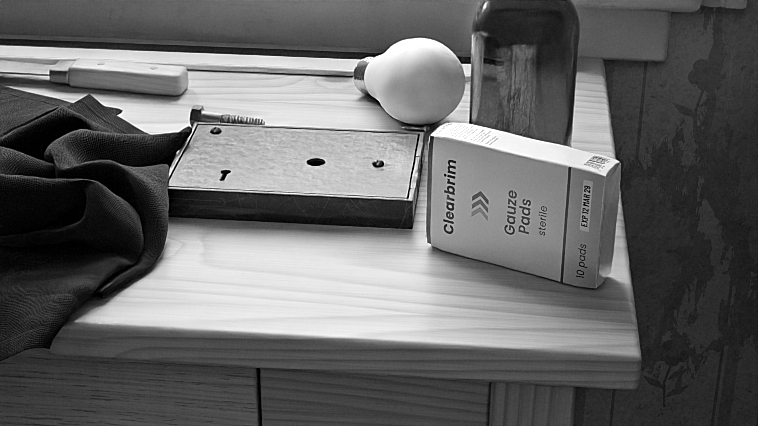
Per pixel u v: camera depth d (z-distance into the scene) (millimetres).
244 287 784
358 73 1025
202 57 1089
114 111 989
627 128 1172
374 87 983
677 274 1228
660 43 1122
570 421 770
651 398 1287
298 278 793
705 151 1174
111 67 1035
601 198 755
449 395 779
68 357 792
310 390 786
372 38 1143
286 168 878
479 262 811
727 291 1231
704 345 1257
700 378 1272
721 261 1218
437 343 734
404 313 760
